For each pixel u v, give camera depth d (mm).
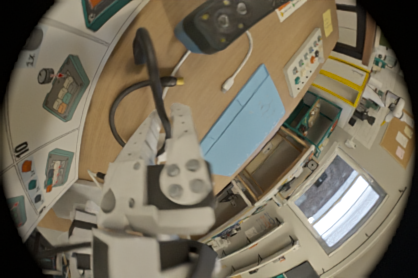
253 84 203
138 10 67
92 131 129
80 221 125
